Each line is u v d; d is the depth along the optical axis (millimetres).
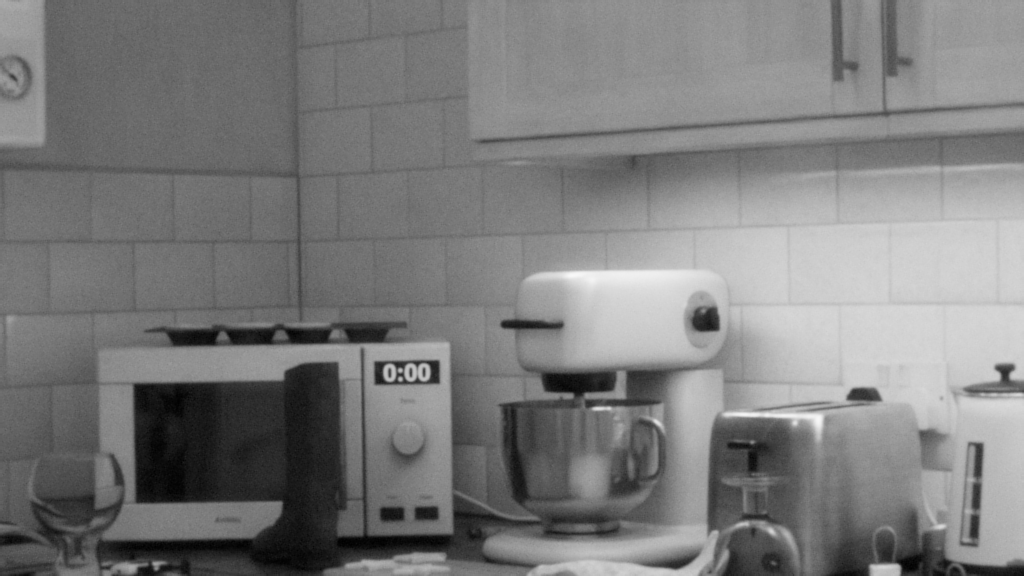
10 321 2912
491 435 3049
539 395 2987
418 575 2365
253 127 3251
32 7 2600
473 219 3064
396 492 2722
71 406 2988
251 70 3248
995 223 2501
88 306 3011
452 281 3094
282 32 3295
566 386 2507
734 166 2754
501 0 2597
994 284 2503
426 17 3119
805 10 2307
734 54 2372
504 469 2523
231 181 3209
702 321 2592
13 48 2579
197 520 2710
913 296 2578
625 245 2878
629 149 2474
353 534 2720
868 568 2343
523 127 2578
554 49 2549
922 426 2537
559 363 2481
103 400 2702
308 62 3290
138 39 3086
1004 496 2220
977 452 2242
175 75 3137
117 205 3050
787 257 2702
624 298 2513
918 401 2540
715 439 2358
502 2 2597
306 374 2511
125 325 3060
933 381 2551
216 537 2711
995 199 2500
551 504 2477
